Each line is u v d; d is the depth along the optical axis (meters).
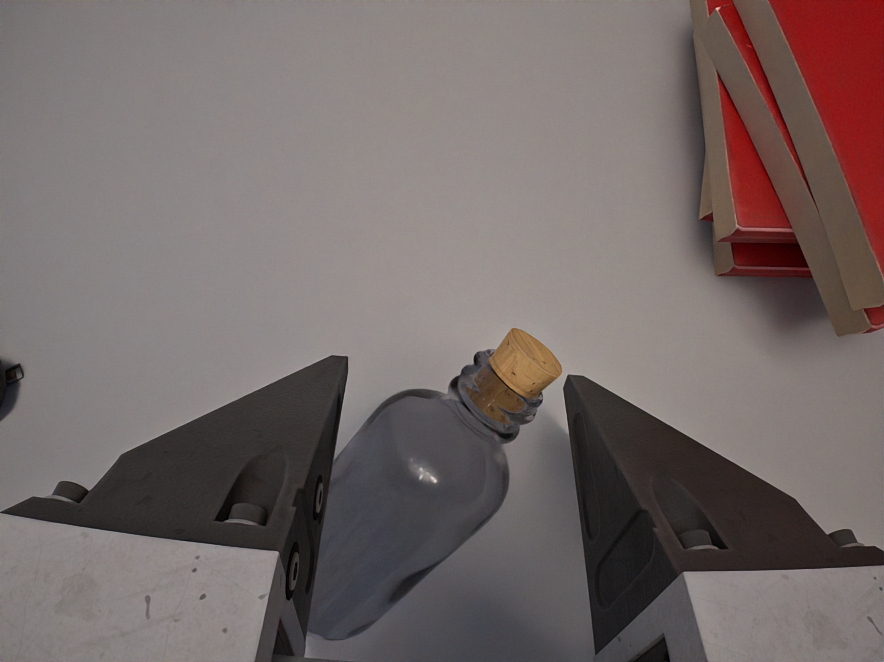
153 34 0.263
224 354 0.232
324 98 0.243
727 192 0.167
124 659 0.053
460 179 0.229
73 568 0.060
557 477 0.206
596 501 0.104
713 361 0.204
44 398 0.242
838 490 0.191
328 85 0.244
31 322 0.249
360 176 0.235
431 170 0.231
